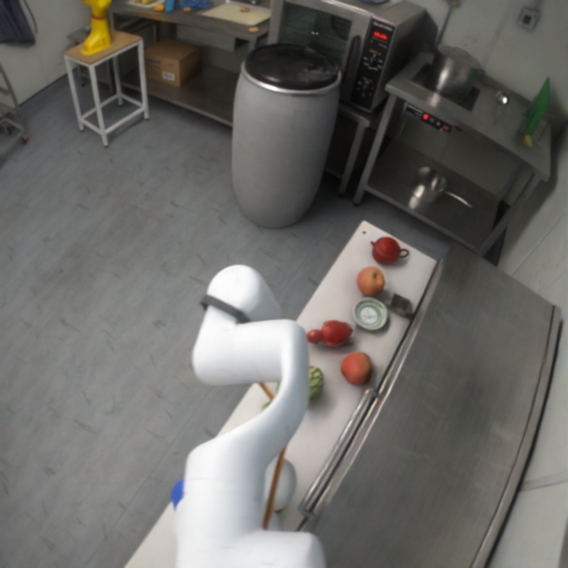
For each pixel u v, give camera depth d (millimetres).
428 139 2578
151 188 2402
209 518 332
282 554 308
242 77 1653
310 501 850
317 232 2378
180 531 337
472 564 692
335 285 1152
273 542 323
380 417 858
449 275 1080
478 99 1845
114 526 1435
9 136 2565
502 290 1082
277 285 2163
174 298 2046
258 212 2209
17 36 2134
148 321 1963
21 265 2010
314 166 1972
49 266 2035
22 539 1309
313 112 1660
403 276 1199
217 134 2726
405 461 812
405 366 927
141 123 2722
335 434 940
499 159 2371
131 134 2649
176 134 2686
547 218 1684
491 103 1862
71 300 1955
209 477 361
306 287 2180
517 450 843
